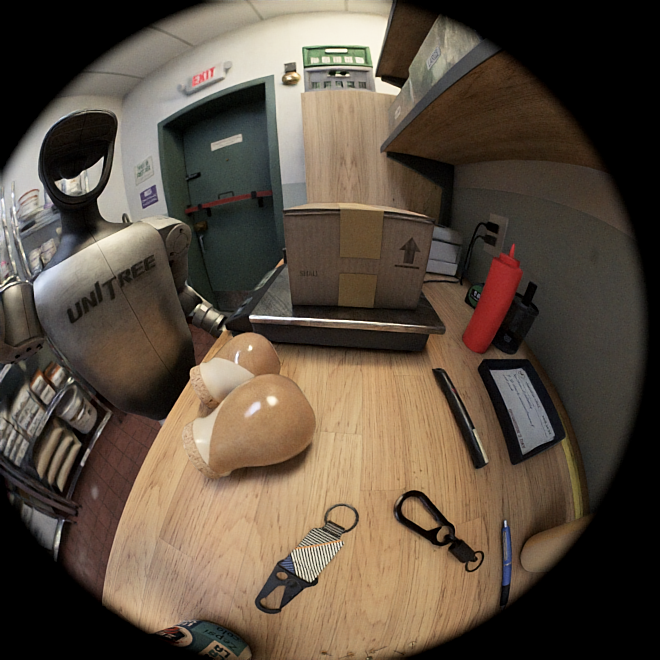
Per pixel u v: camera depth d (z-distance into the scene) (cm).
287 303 27.8
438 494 11.3
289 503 12.9
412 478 13.4
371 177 59.5
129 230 16.0
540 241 18.2
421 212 63.5
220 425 12.9
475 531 6.5
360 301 25.2
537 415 12.7
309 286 25.0
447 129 18.8
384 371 24.7
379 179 59.3
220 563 7.2
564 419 9.7
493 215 32.1
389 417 19.3
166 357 24.1
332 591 5.4
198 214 143.0
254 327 28.0
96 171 60.5
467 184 40.2
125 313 16.3
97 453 68.6
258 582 6.1
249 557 8.2
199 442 12.2
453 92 6.9
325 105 41.6
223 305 205.6
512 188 21.4
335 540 9.6
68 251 9.1
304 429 13.5
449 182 47.4
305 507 12.5
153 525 8.4
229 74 44.3
